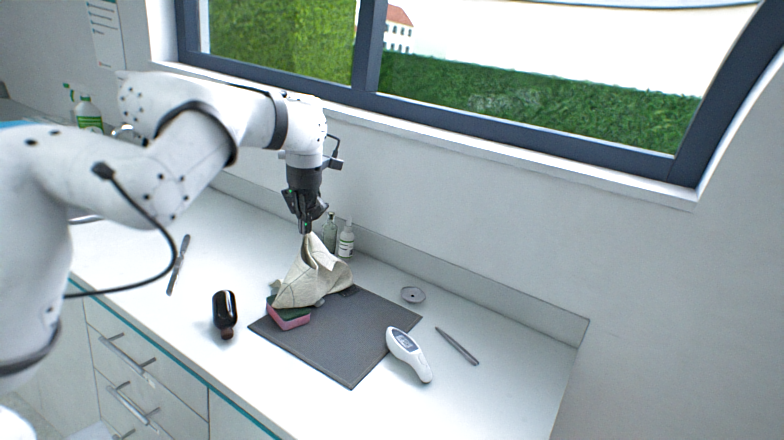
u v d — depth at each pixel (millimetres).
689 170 874
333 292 1028
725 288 811
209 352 800
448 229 1100
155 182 410
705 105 834
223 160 493
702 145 852
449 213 1085
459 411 756
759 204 754
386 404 745
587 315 965
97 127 1746
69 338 1199
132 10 1577
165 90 465
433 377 824
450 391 797
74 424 1375
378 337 904
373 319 960
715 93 823
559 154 1001
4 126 1494
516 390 827
